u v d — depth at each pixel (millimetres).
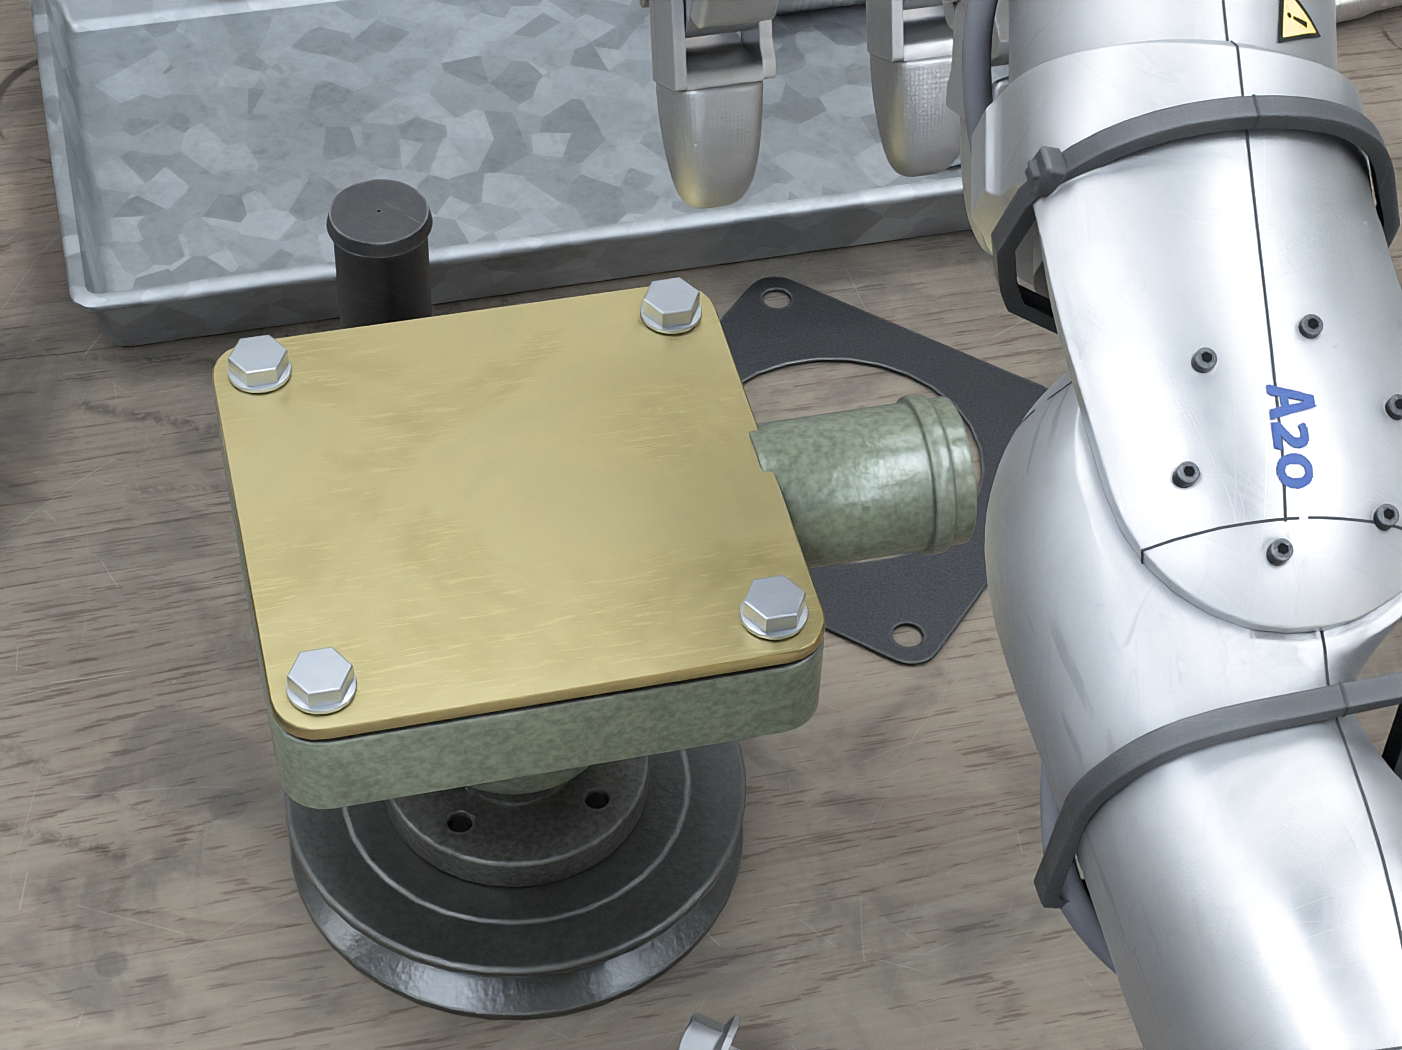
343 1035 756
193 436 904
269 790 810
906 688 842
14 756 816
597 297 752
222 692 834
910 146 715
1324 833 455
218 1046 752
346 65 1029
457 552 690
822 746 826
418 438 715
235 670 840
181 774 813
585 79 1027
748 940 780
